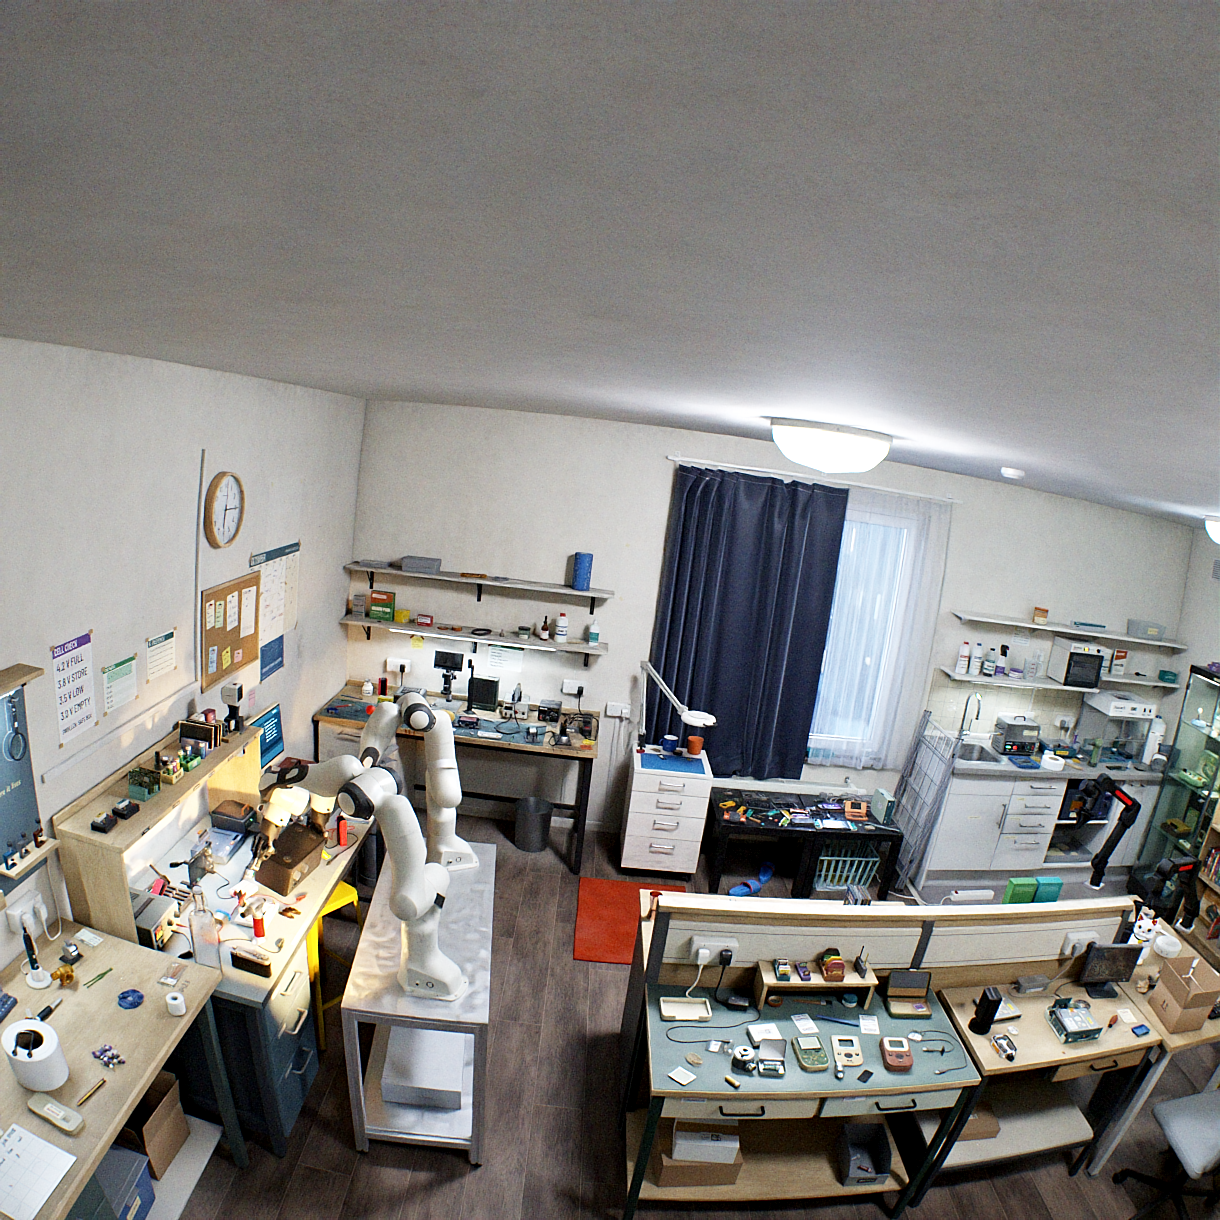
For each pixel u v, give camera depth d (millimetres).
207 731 2592
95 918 1920
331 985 3163
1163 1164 2048
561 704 4856
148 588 2436
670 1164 2078
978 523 4789
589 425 4697
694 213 600
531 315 1212
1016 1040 2095
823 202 520
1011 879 2497
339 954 3408
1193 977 2157
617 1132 2538
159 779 2235
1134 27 194
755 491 4672
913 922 2389
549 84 378
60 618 1916
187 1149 1841
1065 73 252
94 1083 1308
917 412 1800
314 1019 2704
